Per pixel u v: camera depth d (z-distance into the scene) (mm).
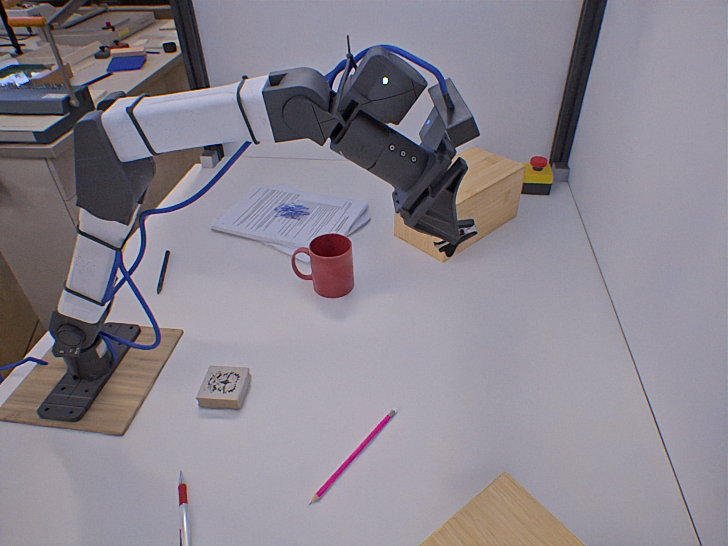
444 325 902
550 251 1065
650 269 782
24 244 1911
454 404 767
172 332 898
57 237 1872
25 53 2503
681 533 609
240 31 1265
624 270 885
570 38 1165
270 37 1263
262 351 867
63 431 753
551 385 789
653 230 780
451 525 498
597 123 1087
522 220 1162
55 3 3616
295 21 1232
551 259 1043
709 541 581
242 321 928
